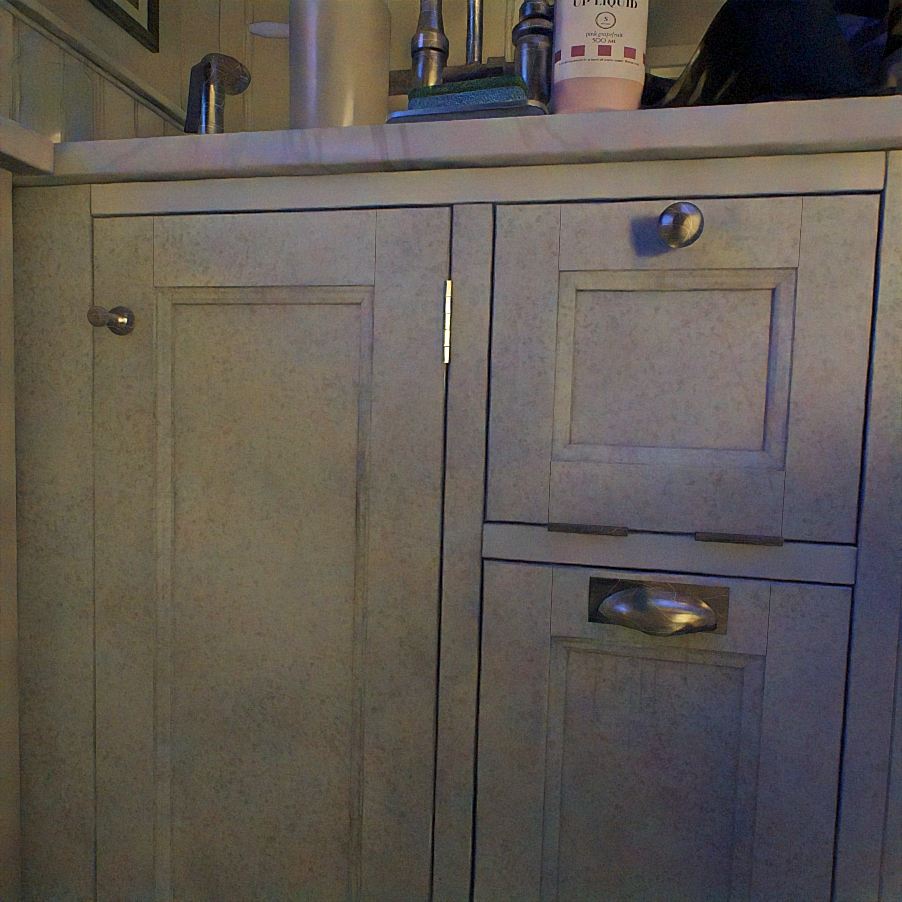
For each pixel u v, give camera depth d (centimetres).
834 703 49.4
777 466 49.4
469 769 55.3
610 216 50.5
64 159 57.8
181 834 62.2
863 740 49.2
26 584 62.9
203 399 59.2
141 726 61.4
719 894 52.8
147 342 58.9
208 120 69.0
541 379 52.3
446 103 52.9
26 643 63.3
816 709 49.7
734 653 50.8
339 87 54.2
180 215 57.7
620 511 51.7
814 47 44.5
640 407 51.8
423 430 54.4
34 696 63.5
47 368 61.1
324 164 53.4
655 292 51.1
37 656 63.2
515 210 51.9
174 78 181.6
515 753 54.5
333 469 57.1
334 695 58.3
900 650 48.3
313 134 53.2
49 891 64.5
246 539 59.1
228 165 54.8
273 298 56.8
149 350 58.9
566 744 54.5
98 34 153.8
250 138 54.3
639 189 50.0
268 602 59.1
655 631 49.3
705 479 50.3
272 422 58.0
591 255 51.0
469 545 54.2
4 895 59.0
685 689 52.4
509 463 53.2
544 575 53.1
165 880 62.3
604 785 54.1
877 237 47.6
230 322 58.2
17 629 59.1
